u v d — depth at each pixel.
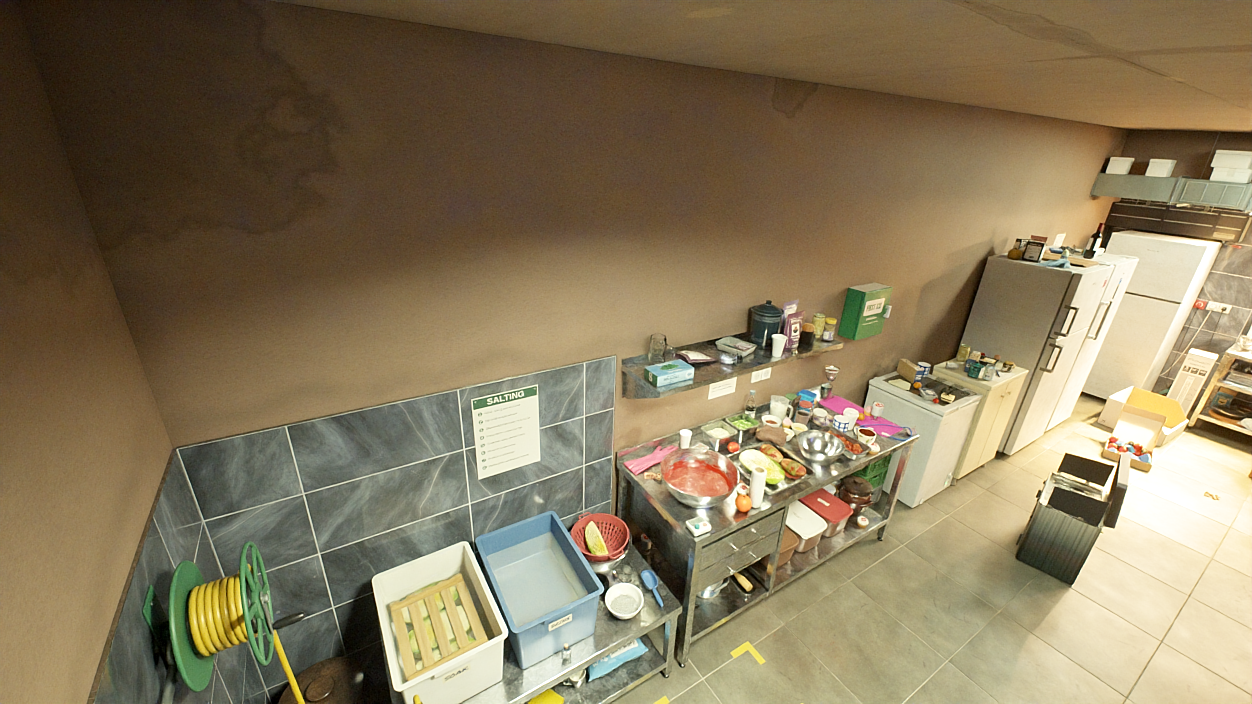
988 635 2.802
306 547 1.984
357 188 1.661
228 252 1.539
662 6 1.266
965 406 3.583
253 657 2.035
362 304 1.792
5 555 0.780
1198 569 3.309
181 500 1.587
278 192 1.553
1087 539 3.029
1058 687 2.537
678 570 2.482
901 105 3.021
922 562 3.282
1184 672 2.621
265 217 1.558
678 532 2.419
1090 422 5.135
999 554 3.377
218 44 1.371
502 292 2.060
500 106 1.810
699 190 2.425
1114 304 4.551
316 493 1.930
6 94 1.041
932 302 4.113
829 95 2.671
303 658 2.147
